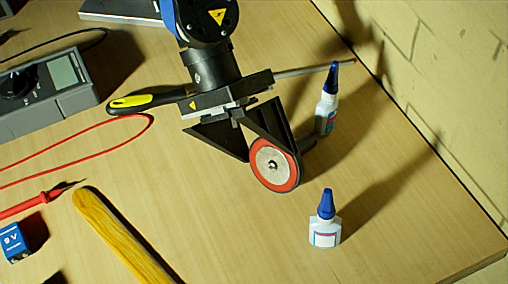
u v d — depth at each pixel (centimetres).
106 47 90.3
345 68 84.6
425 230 67.7
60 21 94.9
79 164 76.5
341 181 72.5
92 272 66.7
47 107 78.3
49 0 98.5
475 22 57.6
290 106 80.7
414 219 68.7
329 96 72.4
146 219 70.7
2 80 80.7
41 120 79.5
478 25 57.4
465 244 66.3
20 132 79.3
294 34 89.8
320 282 64.4
